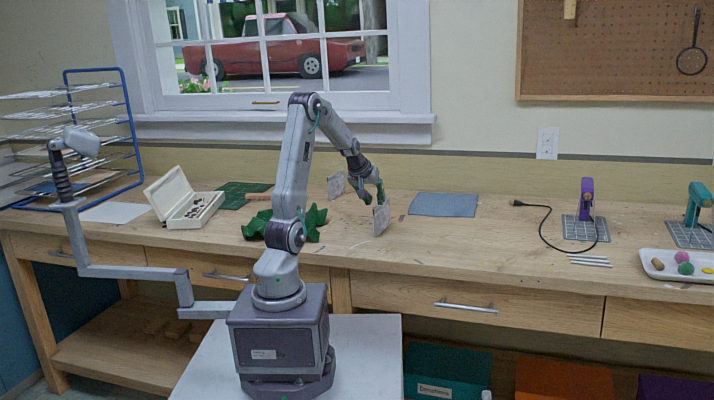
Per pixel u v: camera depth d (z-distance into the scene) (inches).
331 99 79.87
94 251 72.13
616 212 64.60
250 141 84.98
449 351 74.61
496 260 54.34
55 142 42.44
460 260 54.85
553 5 62.73
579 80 64.66
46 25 90.97
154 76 89.27
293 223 44.85
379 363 50.04
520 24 64.59
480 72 69.31
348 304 60.47
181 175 76.72
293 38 78.76
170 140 90.37
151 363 83.13
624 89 63.27
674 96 61.51
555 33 63.74
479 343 83.70
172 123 88.21
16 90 98.88
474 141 72.78
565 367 69.51
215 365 51.13
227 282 65.64
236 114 82.33
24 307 82.59
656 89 62.06
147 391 79.79
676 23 58.98
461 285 54.79
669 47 60.07
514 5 65.09
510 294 53.27
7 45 95.75
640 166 66.58
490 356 72.90
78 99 94.28
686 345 48.90
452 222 64.77
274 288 43.78
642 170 66.66
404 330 87.67
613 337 51.12
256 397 45.27
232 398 46.43
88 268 46.24
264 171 86.07
